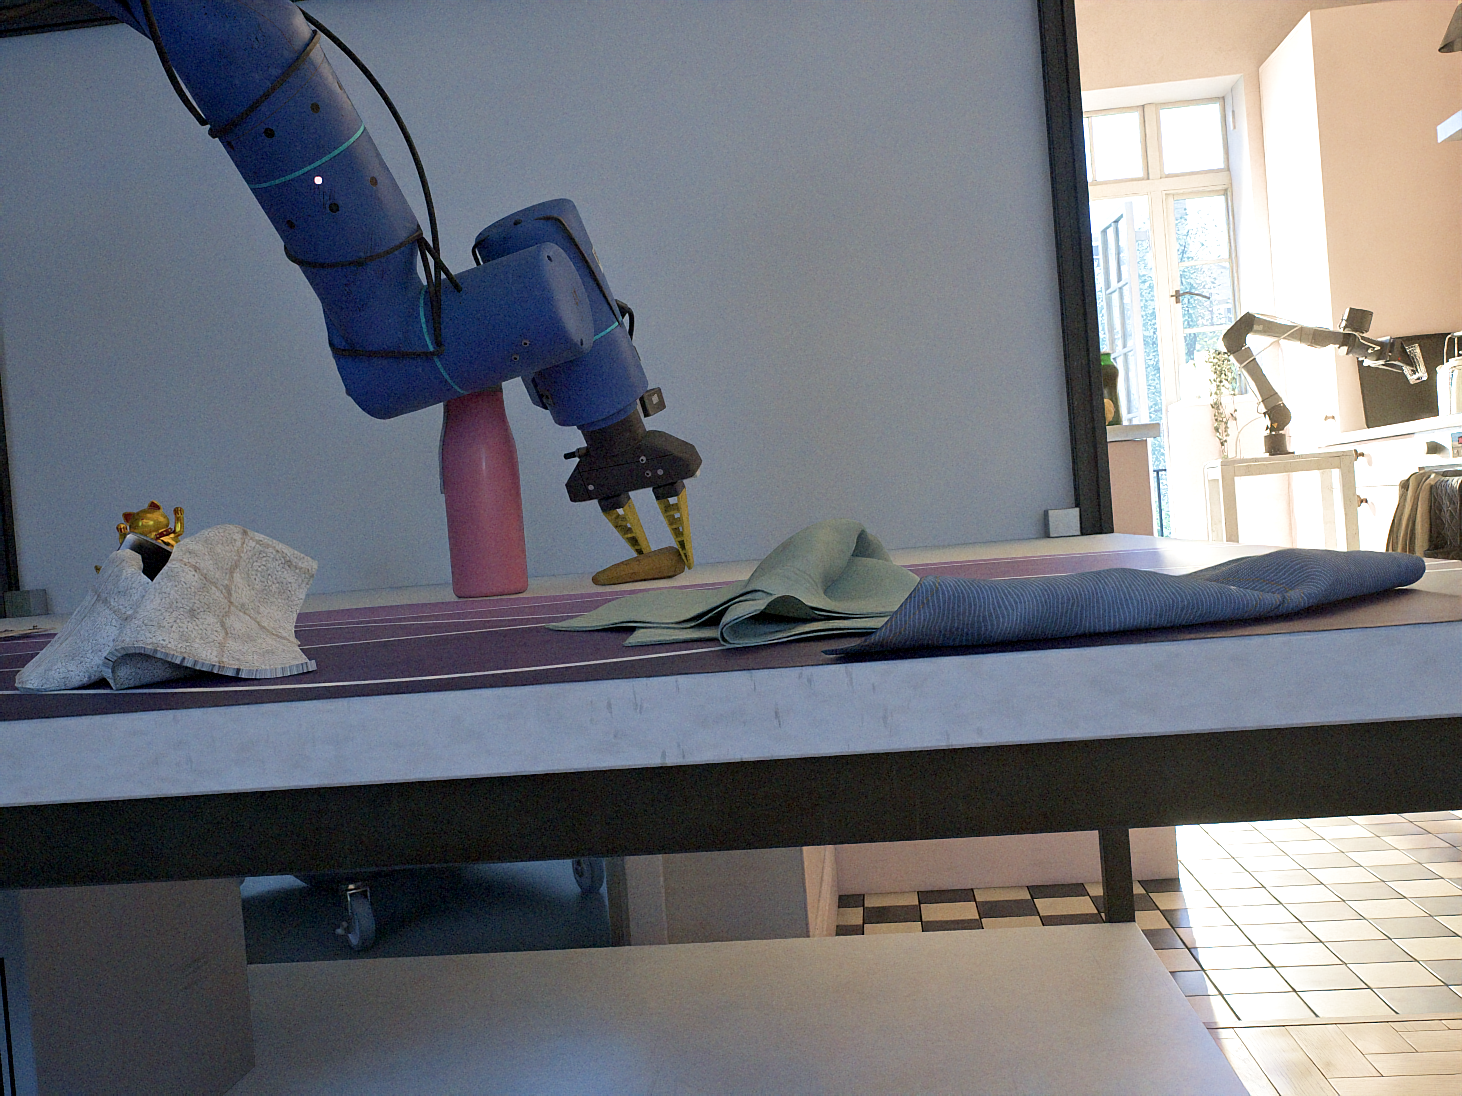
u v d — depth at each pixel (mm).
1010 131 1714
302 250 1068
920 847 2688
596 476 1306
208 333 1826
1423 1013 1886
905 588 628
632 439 1274
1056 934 1656
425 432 1800
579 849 475
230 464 1828
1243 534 5193
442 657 606
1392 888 2471
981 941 1652
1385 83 4522
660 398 1352
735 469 1760
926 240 1728
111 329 1840
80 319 1844
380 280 1085
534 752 465
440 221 1790
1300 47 4660
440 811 479
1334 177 4547
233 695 509
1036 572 917
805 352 1747
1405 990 1978
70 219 1841
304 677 561
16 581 1855
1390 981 2018
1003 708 449
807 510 1752
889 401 1738
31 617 1767
